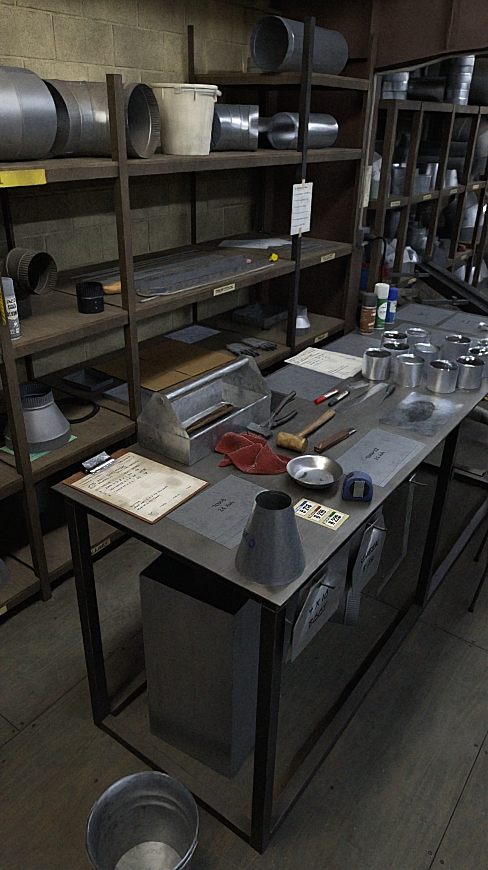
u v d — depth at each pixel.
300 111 3.006
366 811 1.775
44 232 2.921
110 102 2.096
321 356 2.491
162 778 1.597
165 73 3.242
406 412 2.034
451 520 3.082
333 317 4.366
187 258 3.329
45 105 1.977
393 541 2.917
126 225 2.278
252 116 2.884
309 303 4.442
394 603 2.543
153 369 3.169
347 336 2.733
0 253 2.768
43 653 2.265
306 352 2.530
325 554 1.363
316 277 4.331
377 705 2.098
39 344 2.122
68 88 2.155
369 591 2.604
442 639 2.372
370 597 2.571
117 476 1.629
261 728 1.444
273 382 2.238
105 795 1.547
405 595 2.587
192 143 2.597
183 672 1.751
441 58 3.346
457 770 1.894
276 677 1.367
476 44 3.261
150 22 3.068
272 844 1.689
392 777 1.869
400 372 2.223
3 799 1.782
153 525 1.445
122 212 2.246
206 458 1.733
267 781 1.523
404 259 4.772
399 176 4.354
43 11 2.613
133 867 1.623
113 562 2.733
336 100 3.803
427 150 5.435
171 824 1.642
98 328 2.319
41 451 2.372
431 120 5.960
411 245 5.087
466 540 2.865
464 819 1.761
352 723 2.033
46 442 2.367
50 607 2.476
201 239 3.847
